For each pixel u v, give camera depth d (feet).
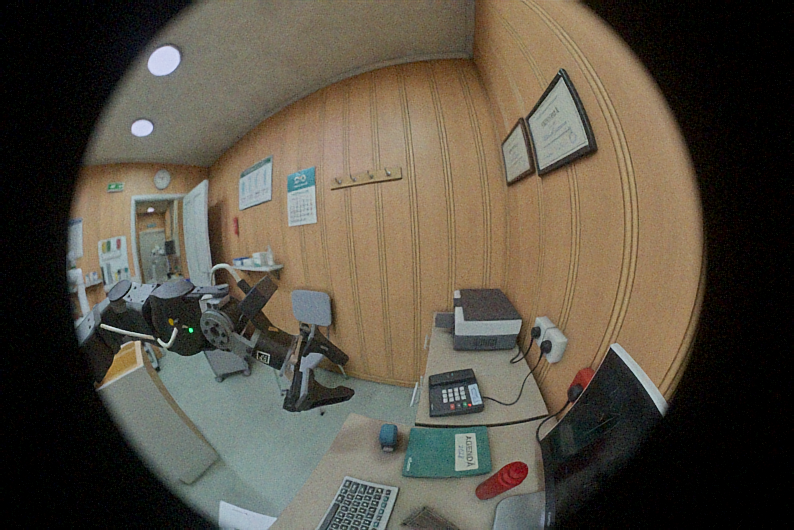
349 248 4.029
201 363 3.745
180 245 6.732
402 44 2.279
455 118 2.904
